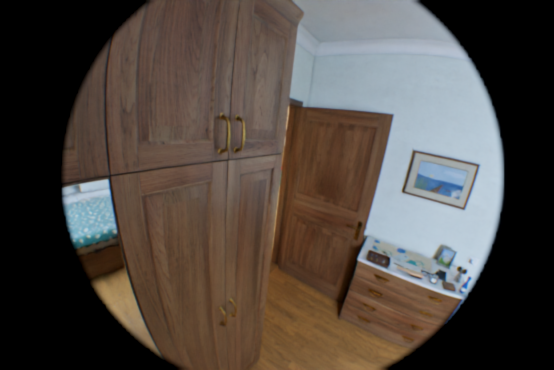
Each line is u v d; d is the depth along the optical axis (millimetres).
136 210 436
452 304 1230
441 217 1617
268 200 920
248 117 678
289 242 2380
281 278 2392
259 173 811
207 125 555
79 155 313
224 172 643
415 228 1761
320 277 2205
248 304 997
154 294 518
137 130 400
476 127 1355
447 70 1403
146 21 346
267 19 618
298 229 2270
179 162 504
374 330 1653
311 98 2162
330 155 1901
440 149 1550
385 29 1399
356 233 1865
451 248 1590
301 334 1694
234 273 825
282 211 2420
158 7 350
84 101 296
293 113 2101
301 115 2005
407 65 1578
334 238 2021
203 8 435
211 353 822
